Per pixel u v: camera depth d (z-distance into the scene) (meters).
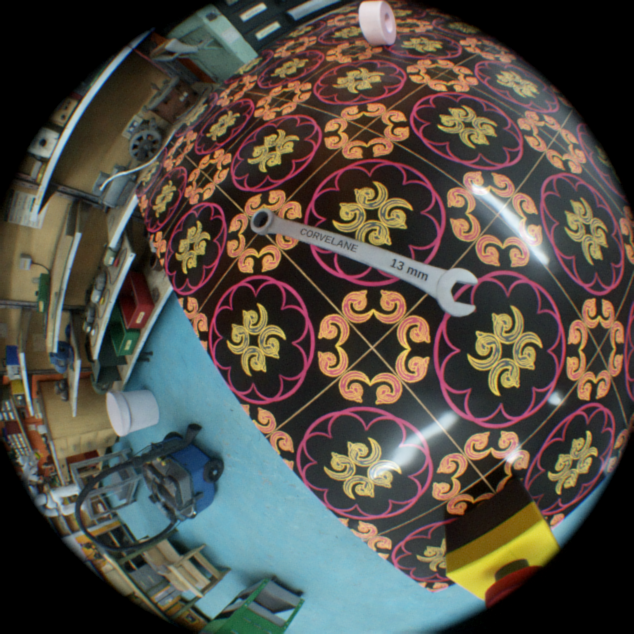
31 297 0.721
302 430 0.165
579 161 0.078
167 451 0.985
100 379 1.199
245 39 0.292
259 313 0.183
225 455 1.166
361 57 0.157
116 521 2.346
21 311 0.653
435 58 0.124
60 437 0.984
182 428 1.314
